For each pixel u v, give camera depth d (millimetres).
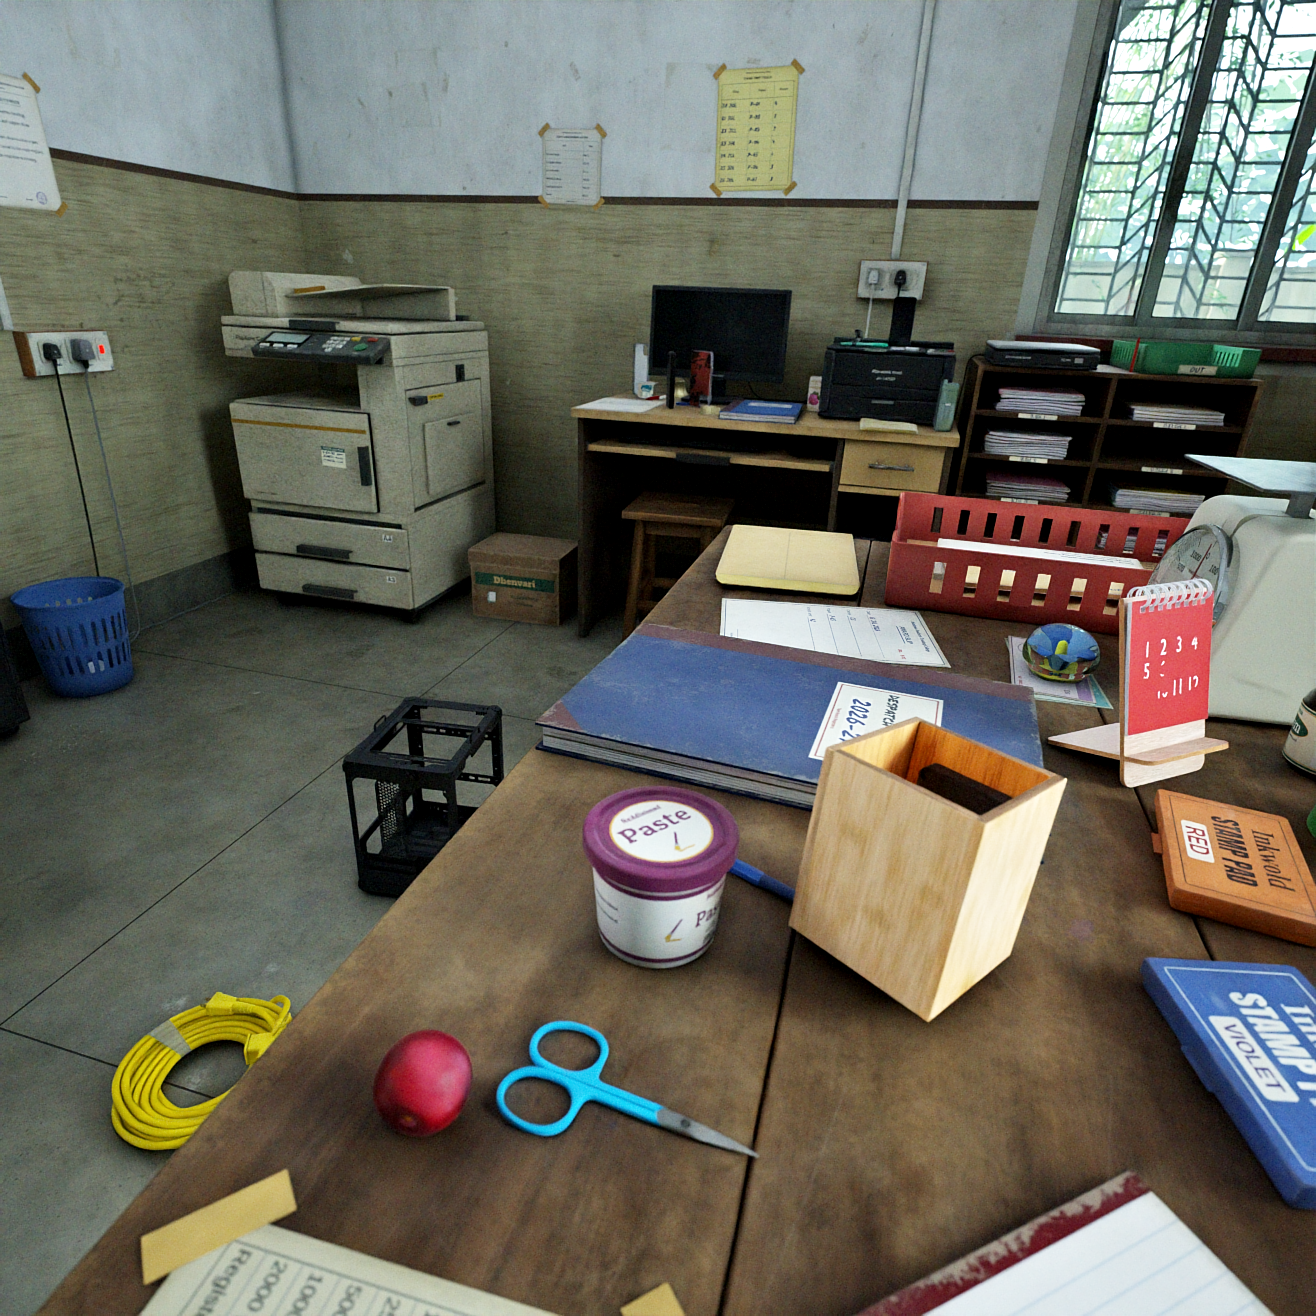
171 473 2734
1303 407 2480
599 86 2677
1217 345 2421
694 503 2646
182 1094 1171
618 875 372
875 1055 358
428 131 2876
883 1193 303
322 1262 273
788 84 2530
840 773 381
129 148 2427
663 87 2627
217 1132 315
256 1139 313
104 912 1500
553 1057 351
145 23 2418
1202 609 571
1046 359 2225
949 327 2660
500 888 449
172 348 2667
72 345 2289
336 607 2962
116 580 2335
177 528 2789
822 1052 359
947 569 862
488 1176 303
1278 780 587
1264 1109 323
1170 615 560
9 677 1996
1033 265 2531
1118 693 712
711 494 3006
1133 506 2336
